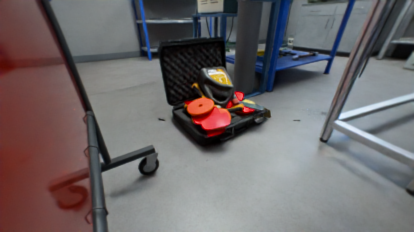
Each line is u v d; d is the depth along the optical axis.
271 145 0.931
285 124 1.113
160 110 1.289
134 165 0.810
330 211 0.616
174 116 1.108
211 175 0.757
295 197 0.662
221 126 0.862
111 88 1.697
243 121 0.993
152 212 0.614
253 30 1.272
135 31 2.889
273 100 1.435
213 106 0.949
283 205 0.634
